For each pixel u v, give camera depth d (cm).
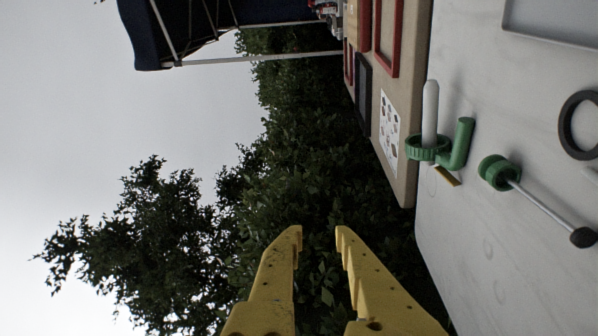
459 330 72.3
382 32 127.3
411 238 141.4
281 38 597.4
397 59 105.0
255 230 137.3
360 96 188.4
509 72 48.9
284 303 11.1
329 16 375.6
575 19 36.4
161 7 379.4
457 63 65.4
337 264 120.3
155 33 346.8
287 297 12.7
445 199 75.2
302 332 106.5
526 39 44.8
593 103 35.0
